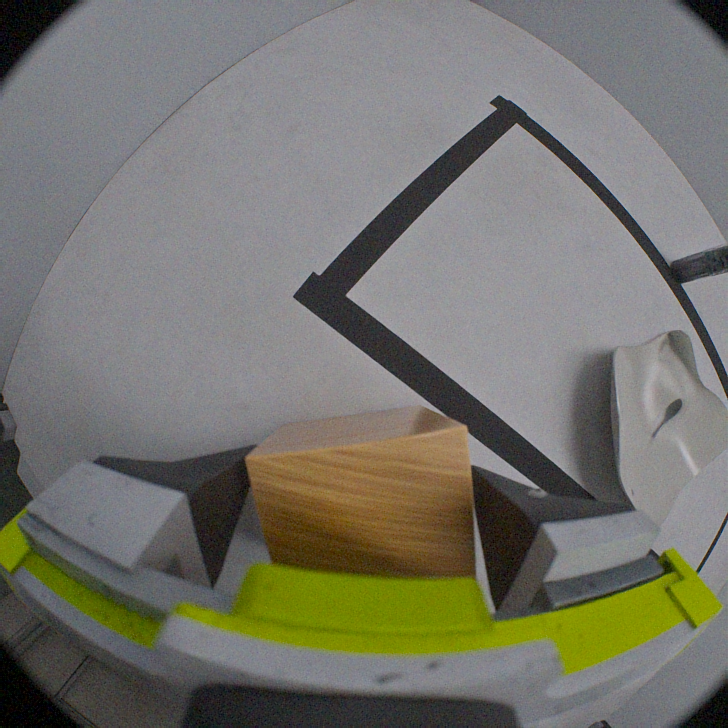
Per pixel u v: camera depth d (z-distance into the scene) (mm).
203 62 155
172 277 177
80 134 115
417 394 189
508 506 91
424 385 189
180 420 176
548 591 59
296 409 182
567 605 55
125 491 62
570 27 168
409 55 194
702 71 96
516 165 198
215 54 156
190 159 178
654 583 54
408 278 189
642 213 210
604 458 200
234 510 101
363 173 188
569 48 196
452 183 193
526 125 201
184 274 177
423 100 193
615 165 209
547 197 200
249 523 178
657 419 206
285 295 183
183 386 176
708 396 186
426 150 192
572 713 201
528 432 194
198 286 178
